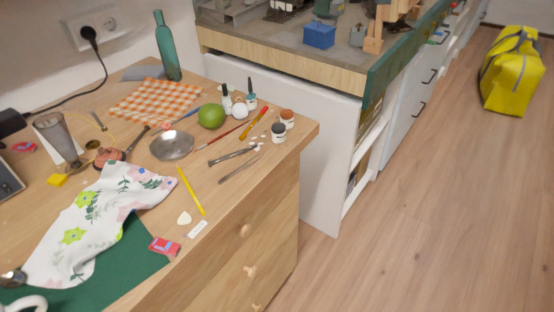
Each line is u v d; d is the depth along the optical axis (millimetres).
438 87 2390
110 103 889
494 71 2084
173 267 525
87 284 505
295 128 784
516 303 1237
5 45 776
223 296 830
